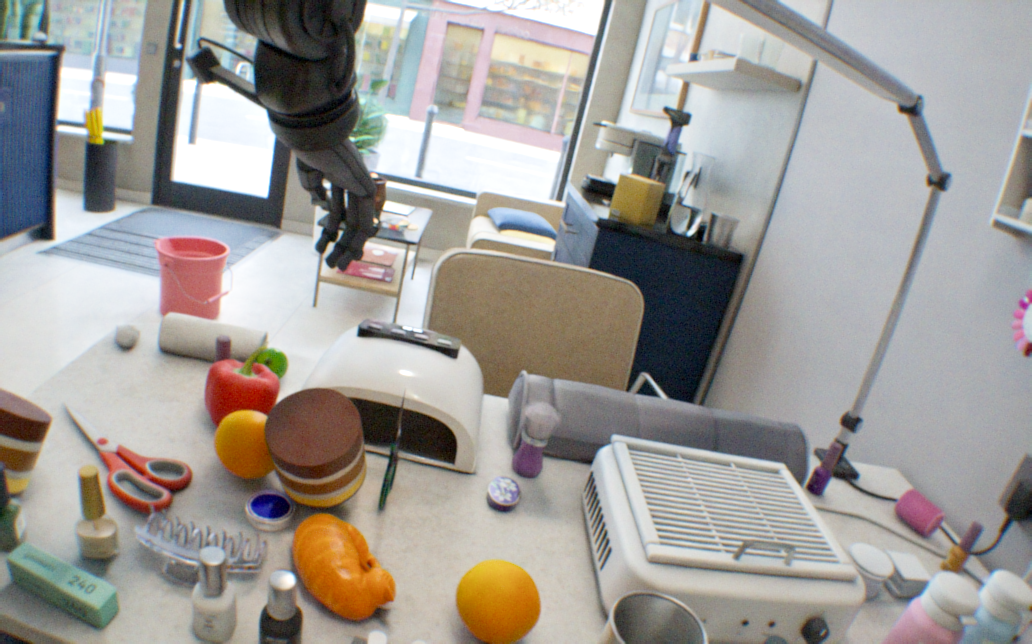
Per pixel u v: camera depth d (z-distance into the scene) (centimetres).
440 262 121.4
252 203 398.2
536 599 44.4
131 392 64.7
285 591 36.9
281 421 51.7
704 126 219.3
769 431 77.2
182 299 241.5
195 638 38.9
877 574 56.3
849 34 126.3
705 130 217.6
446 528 57.7
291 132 38.5
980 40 82.6
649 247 167.1
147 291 266.7
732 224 165.3
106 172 349.0
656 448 64.9
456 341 75.0
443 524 58.1
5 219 253.9
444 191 402.1
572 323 128.4
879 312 105.5
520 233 292.2
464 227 402.6
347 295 318.9
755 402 147.6
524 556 56.3
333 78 36.7
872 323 107.2
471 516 60.2
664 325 175.6
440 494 62.4
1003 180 70.4
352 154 43.0
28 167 262.6
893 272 103.0
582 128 379.6
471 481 65.8
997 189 78.3
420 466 66.2
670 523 52.8
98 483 40.4
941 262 90.1
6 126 237.4
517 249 250.3
